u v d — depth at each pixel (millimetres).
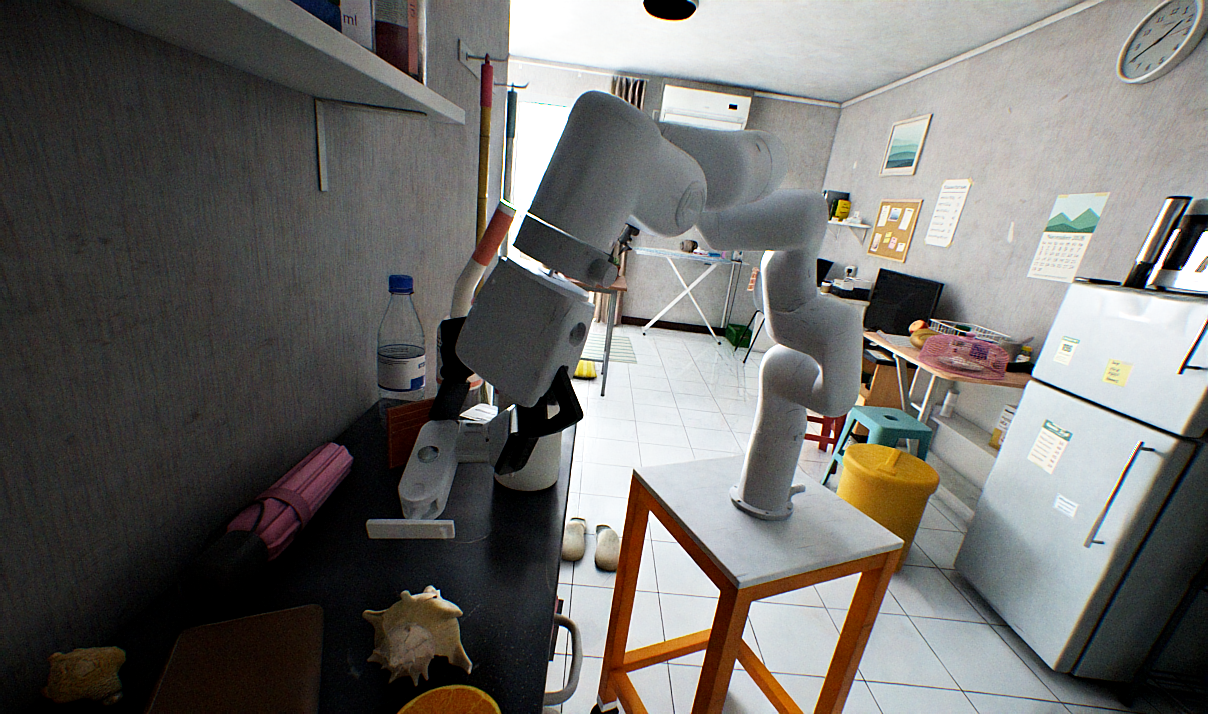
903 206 3790
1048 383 1787
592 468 2618
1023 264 2683
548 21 3767
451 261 1272
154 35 396
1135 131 2224
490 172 1584
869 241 4240
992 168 2976
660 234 475
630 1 3185
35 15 329
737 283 5592
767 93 4976
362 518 568
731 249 797
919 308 3200
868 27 3112
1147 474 1459
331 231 688
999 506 1925
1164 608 1577
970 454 2856
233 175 498
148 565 451
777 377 924
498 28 1480
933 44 3259
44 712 348
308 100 605
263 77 519
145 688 367
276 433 614
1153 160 2139
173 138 428
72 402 370
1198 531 1488
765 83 4679
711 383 4138
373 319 853
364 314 817
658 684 1482
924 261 3493
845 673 1060
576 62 4832
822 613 1835
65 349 361
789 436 944
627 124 380
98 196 373
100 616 413
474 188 1413
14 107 321
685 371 4354
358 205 755
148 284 418
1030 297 2617
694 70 4563
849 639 1047
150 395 432
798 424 946
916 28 3046
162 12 320
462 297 967
